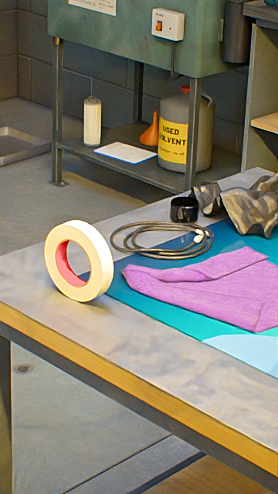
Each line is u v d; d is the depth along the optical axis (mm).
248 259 1943
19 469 2818
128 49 4072
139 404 1650
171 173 4277
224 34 3850
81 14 4200
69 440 2942
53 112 4504
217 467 2418
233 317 1730
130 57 4076
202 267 1902
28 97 5655
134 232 2033
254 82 3848
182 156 4245
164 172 4284
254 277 1884
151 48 3988
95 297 1810
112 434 2974
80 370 1731
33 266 1908
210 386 1573
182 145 4227
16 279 1860
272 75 3908
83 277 1867
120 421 3032
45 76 5517
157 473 2823
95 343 1673
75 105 5416
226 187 2278
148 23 3965
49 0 4307
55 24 4320
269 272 1903
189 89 4215
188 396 1547
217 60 3918
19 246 4046
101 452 2898
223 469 2412
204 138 4239
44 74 5518
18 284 1843
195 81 3907
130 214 2131
